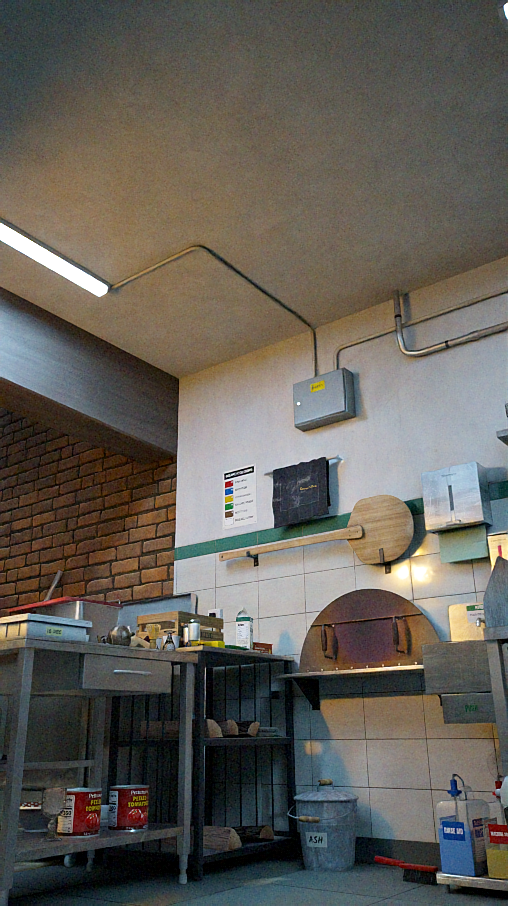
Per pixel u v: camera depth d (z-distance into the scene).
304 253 3.697
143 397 4.644
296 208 3.381
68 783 3.445
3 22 2.494
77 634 2.819
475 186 3.264
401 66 2.675
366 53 2.622
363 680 3.568
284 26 2.519
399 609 3.489
